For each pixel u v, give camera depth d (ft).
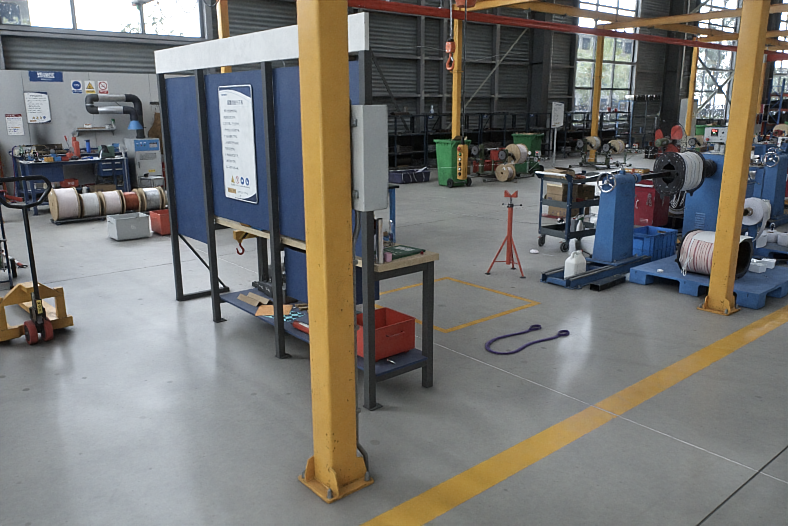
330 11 7.998
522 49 69.926
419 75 60.615
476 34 65.121
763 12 15.861
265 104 13.281
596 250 22.071
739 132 16.620
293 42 12.117
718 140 25.871
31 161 34.621
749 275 19.804
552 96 73.789
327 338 8.924
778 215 30.687
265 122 13.398
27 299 15.623
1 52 38.886
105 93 42.971
